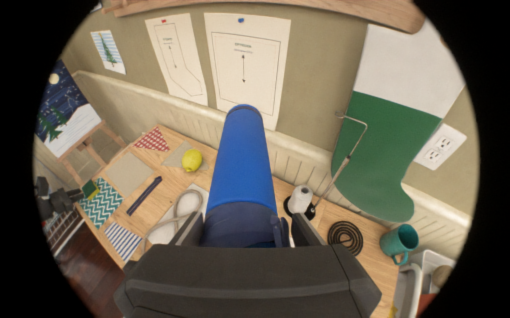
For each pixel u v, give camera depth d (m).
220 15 0.319
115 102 1.047
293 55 0.318
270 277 0.057
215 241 0.114
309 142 0.462
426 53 0.162
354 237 0.494
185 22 0.367
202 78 0.487
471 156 0.234
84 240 1.094
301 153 0.469
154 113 0.828
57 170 1.140
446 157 0.270
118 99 0.973
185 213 0.545
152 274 0.054
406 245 0.425
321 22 0.249
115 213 0.531
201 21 0.349
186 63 0.471
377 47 0.197
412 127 0.242
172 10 0.354
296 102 0.395
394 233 0.416
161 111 0.772
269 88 0.403
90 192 0.549
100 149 1.508
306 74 0.334
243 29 0.323
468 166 0.249
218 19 0.328
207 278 0.055
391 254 0.429
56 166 1.123
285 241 0.118
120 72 0.694
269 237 0.120
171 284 0.051
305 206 0.488
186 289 0.050
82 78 1.094
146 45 0.492
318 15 0.243
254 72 0.390
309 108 0.388
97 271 0.963
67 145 0.846
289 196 0.577
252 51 0.353
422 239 0.476
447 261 0.383
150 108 0.812
